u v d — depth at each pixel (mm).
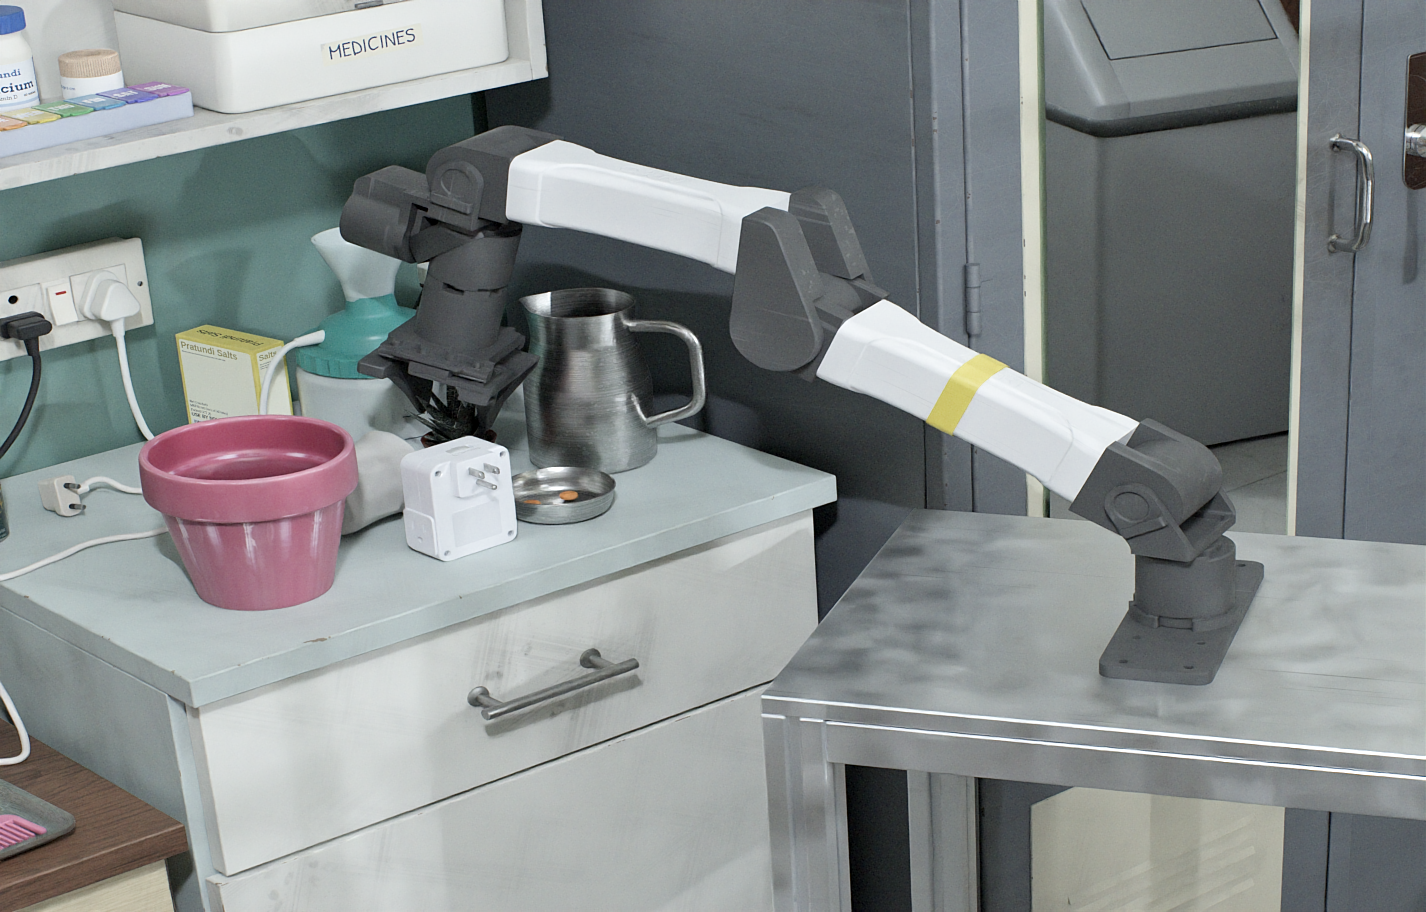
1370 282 2449
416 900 2140
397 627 2026
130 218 2327
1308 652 1922
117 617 2038
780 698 1892
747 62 2208
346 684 2034
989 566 2084
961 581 2061
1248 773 1815
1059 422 1930
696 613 2221
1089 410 1951
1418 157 2437
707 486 2233
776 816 1935
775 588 2265
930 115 2082
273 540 2001
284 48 2158
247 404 2324
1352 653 1918
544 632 2132
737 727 2289
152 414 2399
